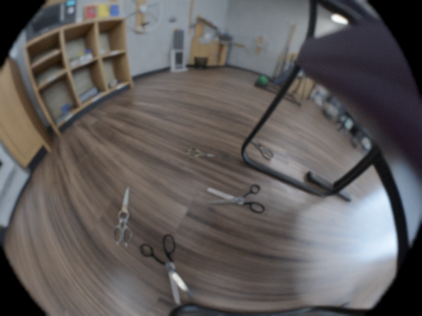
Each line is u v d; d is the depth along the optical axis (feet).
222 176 1.359
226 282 0.618
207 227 0.965
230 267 0.719
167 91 3.142
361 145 4.663
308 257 0.675
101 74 2.067
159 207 1.034
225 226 0.983
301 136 2.335
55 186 0.766
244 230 0.962
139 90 3.258
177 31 4.132
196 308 0.392
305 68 0.325
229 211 1.087
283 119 2.781
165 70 5.971
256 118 2.479
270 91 4.923
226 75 6.304
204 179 1.308
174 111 2.270
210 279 0.637
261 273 0.657
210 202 1.113
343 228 0.792
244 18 6.807
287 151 1.830
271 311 0.319
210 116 2.250
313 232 0.878
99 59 1.636
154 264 0.666
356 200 1.110
